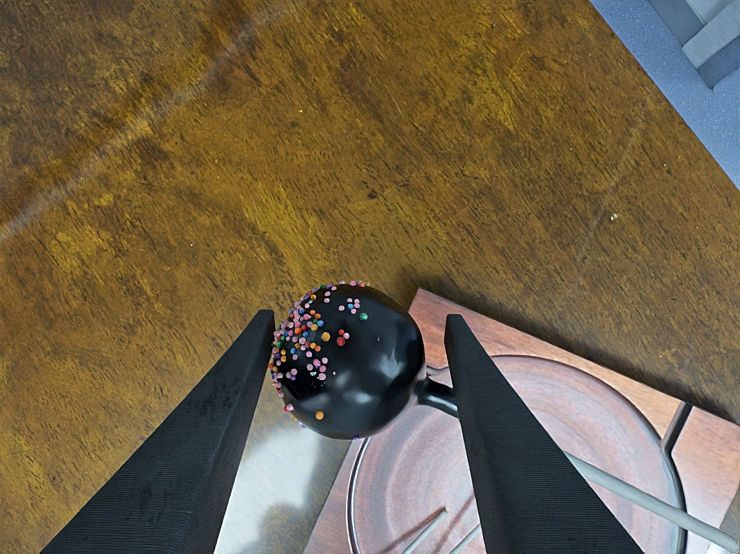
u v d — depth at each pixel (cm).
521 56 35.3
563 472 7.6
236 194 38.0
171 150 38.7
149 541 6.3
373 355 9.9
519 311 35.4
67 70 39.8
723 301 33.7
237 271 38.1
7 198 40.5
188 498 7.0
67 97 39.8
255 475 38.0
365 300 10.6
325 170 37.2
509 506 7.1
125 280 39.2
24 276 40.4
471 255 35.8
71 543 6.3
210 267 38.3
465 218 35.9
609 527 6.7
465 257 35.9
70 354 39.9
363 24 36.7
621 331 34.6
